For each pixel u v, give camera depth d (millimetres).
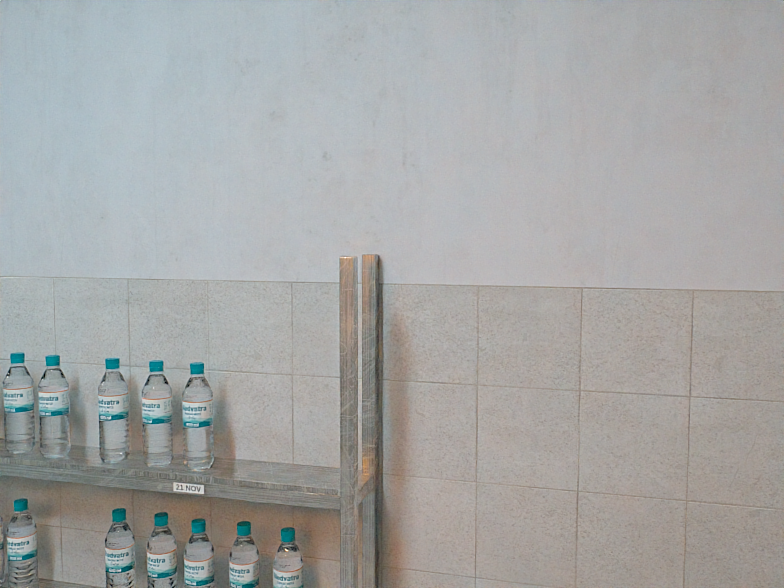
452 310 1548
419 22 1525
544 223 1488
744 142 1383
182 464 1652
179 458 1697
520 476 1536
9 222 1821
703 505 1446
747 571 1434
